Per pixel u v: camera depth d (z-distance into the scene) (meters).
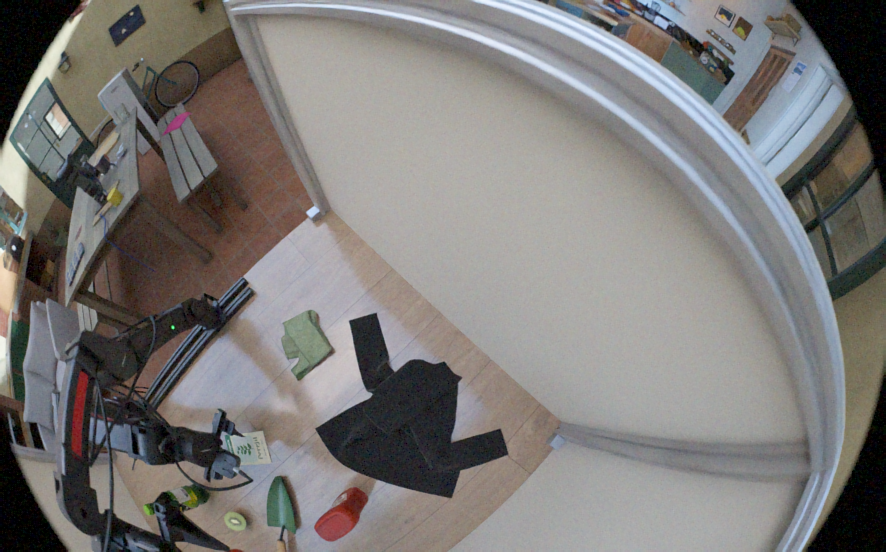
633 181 0.115
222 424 0.421
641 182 0.111
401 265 0.582
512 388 0.576
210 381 0.537
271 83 0.330
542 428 0.545
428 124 0.201
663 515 0.168
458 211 0.269
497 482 0.502
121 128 0.958
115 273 1.324
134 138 0.864
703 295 0.116
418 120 0.205
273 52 0.264
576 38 0.062
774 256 0.052
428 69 0.153
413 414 0.522
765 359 0.087
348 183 0.450
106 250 0.701
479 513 0.474
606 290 0.187
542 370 0.410
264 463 0.481
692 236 0.104
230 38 2.097
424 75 0.160
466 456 0.516
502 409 0.560
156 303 1.280
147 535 0.096
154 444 0.237
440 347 0.602
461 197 0.247
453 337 0.611
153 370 1.129
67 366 0.118
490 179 0.201
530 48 0.082
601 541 0.209
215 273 1.376
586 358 0.279
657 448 0.250
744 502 0.082
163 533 0.116
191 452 0.274
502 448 0.528
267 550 0.391
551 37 0.068
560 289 0.234
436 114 0.185
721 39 1.238
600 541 0.210
